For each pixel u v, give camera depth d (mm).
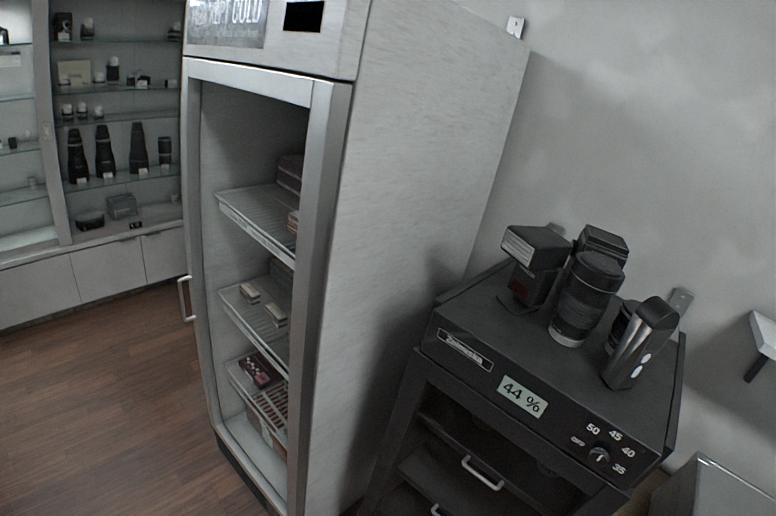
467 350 523
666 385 476
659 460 381
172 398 1554
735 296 583
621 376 435
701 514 469
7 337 1512
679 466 717
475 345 512
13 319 1506
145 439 1336
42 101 1250
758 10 419
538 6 694
